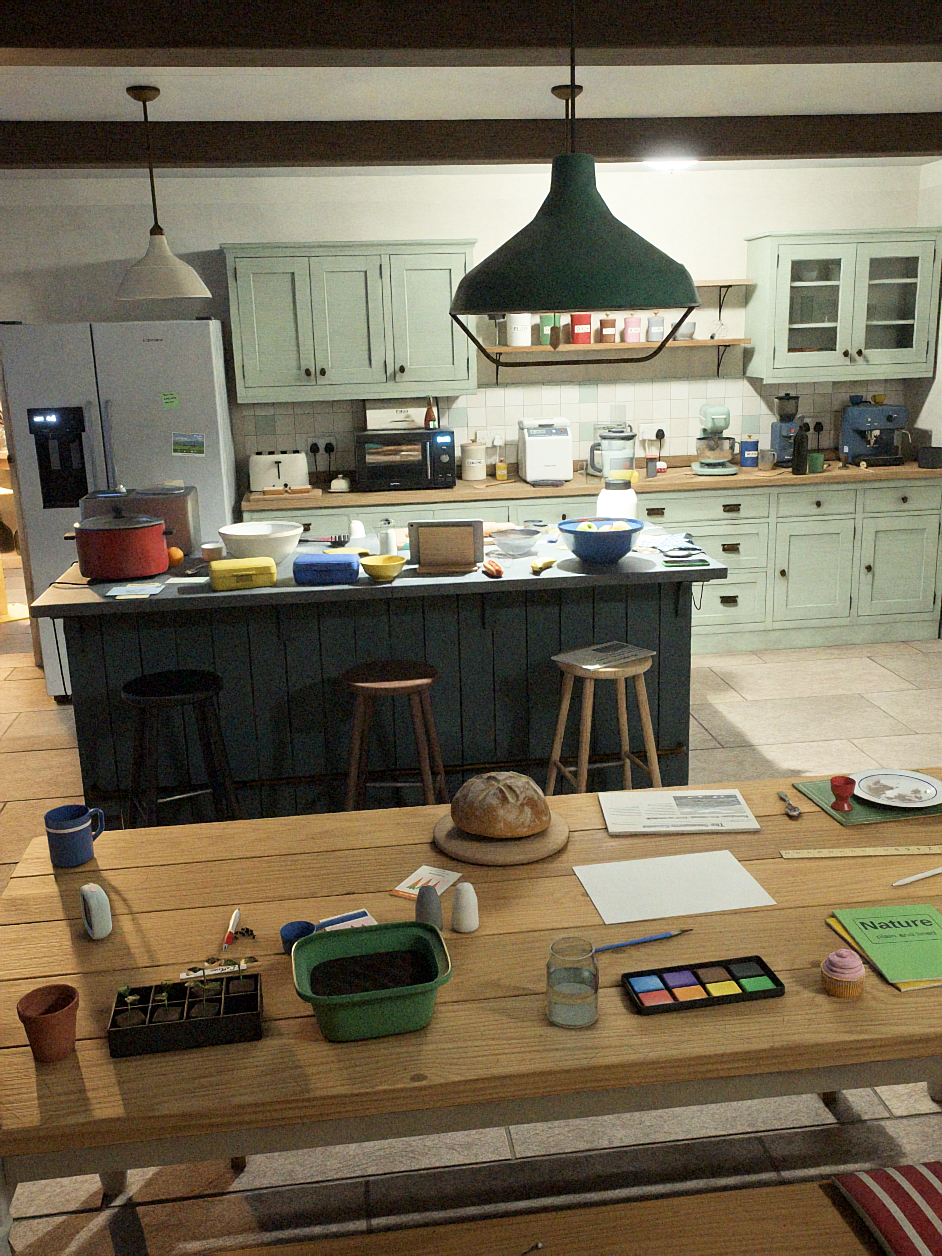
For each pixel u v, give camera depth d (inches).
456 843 84.58
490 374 242.07
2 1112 58.09
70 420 203.81
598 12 99.05
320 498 220.04
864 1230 64.50
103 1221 90.85
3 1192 60.57
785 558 235.77
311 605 154.23
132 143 165.69
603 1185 92.81
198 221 227.66
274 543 153.16
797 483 230.88
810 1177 93.15
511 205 234.37
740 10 100.46
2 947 73.74
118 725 154.94
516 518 226.63
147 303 230.25
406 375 227.14
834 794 89.73
